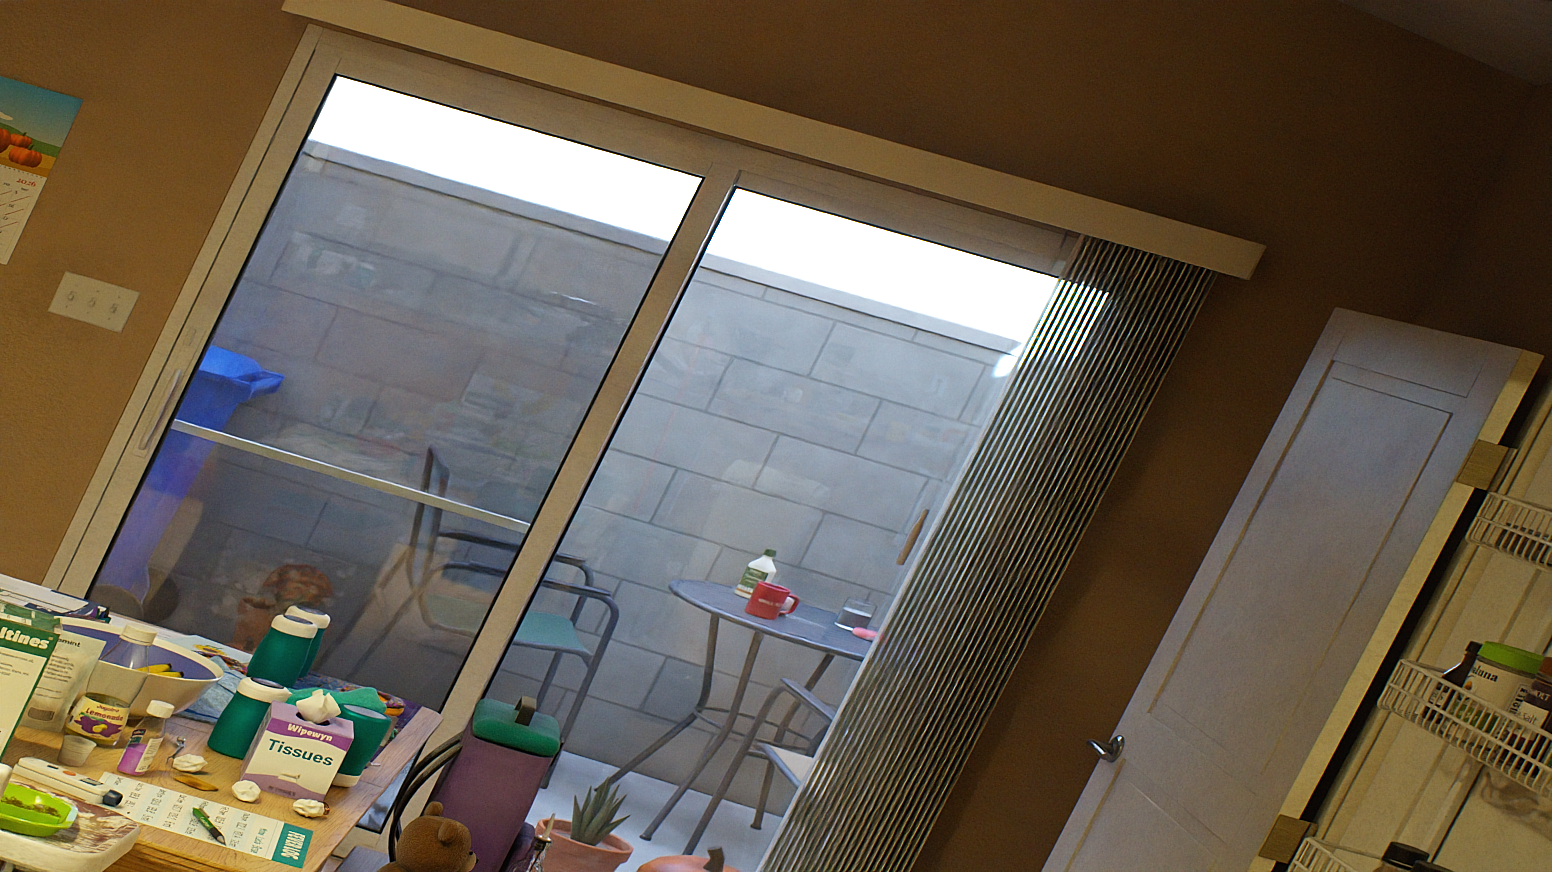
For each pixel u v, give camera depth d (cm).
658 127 648.9
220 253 663.6
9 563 672.2
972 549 634.5
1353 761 491.5
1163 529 640.0
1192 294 624.6
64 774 401.4
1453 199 628.8
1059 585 643.4
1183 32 633.8
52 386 668.7
